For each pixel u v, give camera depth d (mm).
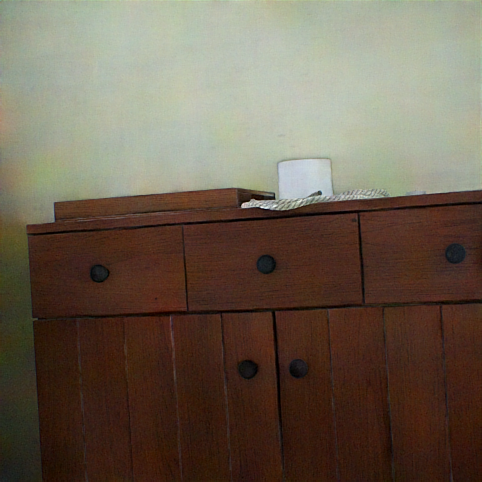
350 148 2147
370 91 2132
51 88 2382
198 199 1882
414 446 1695
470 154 2065
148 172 2302
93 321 1891
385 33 2120
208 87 2252
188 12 2266
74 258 1902
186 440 1831
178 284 1833
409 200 1694
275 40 2200
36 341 1931
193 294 1824
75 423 1905
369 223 1717
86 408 1897
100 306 1885
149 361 1854
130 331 1866
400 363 1702
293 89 2188
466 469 1667
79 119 2359
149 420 1855
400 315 1701
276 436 1775
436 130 2088
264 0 2207
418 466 1693
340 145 2155
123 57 2320
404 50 2108
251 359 1789
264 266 1745
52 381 1920
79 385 1902
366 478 1723
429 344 1685
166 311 1842
